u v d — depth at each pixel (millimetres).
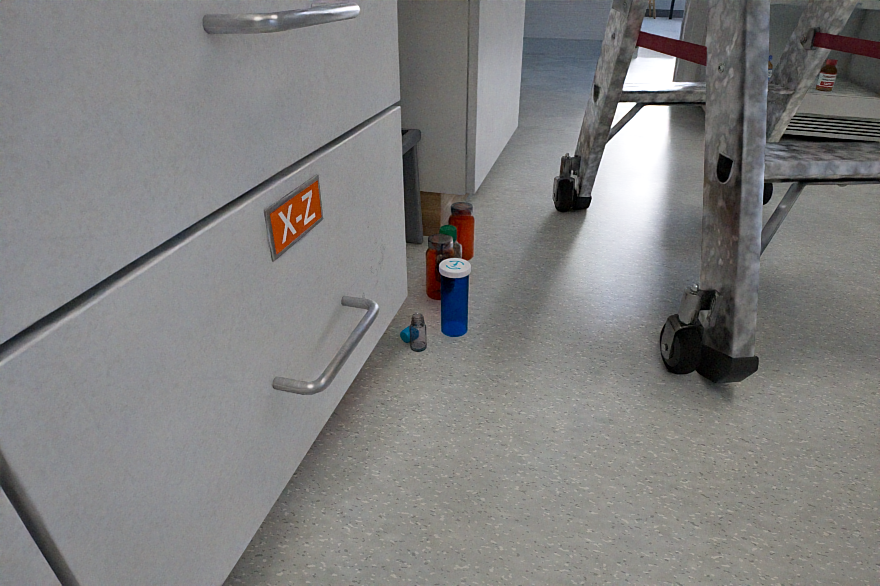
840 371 762
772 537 537
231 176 340
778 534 539
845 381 743
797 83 1064
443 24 949
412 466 624
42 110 214
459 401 719
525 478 608
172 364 310
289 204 408
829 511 561
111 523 278
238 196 350
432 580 505
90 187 242
